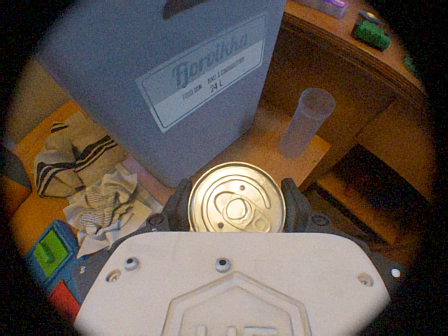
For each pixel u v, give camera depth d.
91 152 0.417
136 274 0.059
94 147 0.416
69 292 0.270
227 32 0.183
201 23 0.362
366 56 0.269
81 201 0.339
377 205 0.605
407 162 0.340
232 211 0.134
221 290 0.053
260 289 0.053
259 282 0.055
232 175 0.140
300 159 0.399
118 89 0.360
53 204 0.372
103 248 0.332
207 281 0.056
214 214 0.133
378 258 0.080
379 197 0.602
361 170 0.593
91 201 0.360
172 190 0.379
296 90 0.466
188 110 0.223
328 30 0.287
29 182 0.396
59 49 0.303
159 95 0.180
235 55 0.214
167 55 0.339
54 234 0.310
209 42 0.177
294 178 0.382
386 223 0.589
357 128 0.406
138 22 0.384
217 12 0.312
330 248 0.065
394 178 0.628
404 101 0.277
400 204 0.613
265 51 0.294
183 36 0.427
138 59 0.397
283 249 0.066
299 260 0.061
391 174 0.622
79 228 0.345
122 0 0.330
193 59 0.179
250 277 0.057
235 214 0.133
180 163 0.322
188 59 0.175
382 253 0.595
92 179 0.392
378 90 0.318
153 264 0.063
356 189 0.616
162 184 0.385
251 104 0.343
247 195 0.135
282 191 0.137
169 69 0.168
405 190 0.553
